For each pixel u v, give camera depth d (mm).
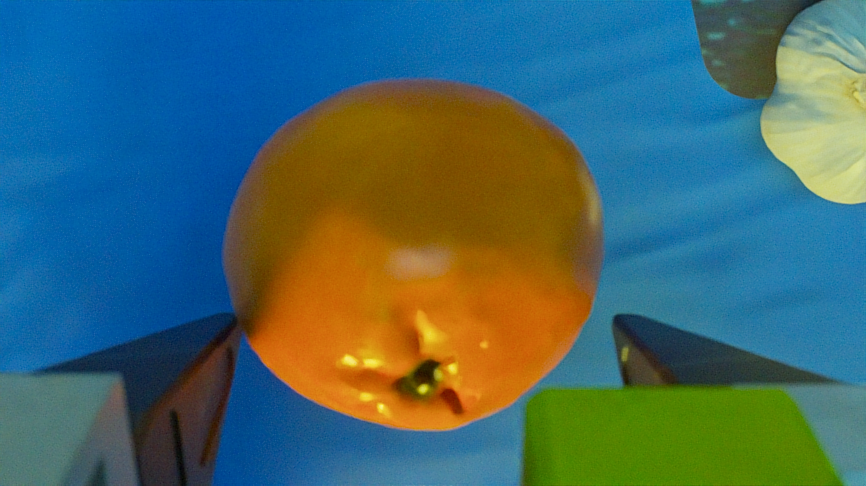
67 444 88
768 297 250
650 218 251
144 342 143
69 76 266
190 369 129
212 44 260
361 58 256
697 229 250
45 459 86
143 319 273
